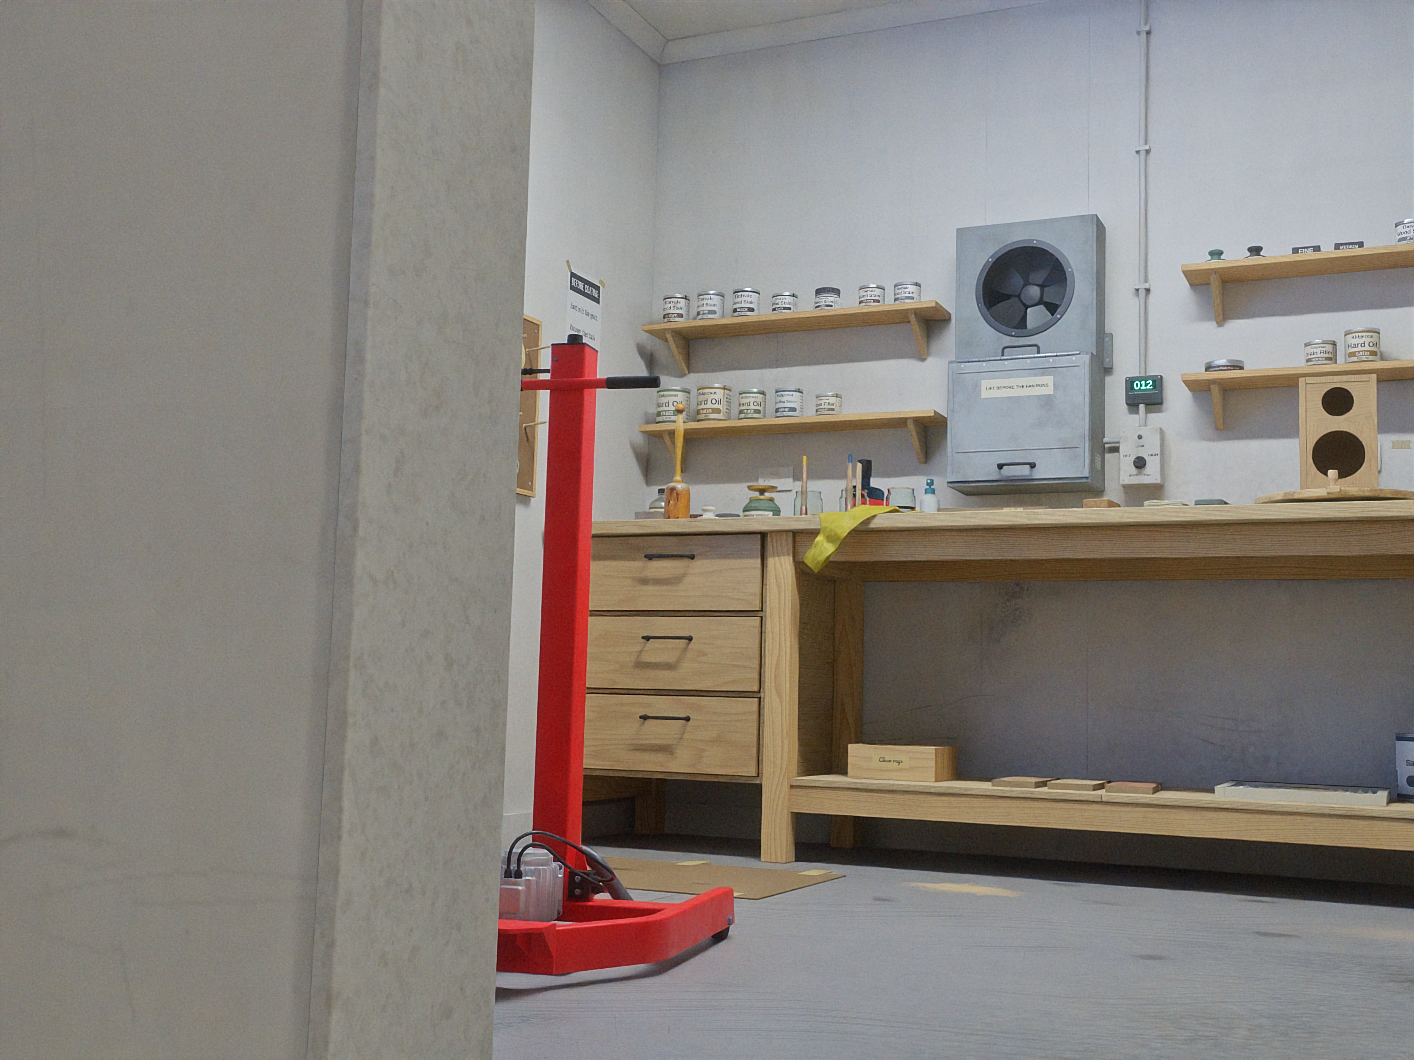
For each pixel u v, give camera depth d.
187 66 0.634
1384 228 4.212
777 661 4.127
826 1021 2.062
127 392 0.628
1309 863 4.105
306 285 0.596
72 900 0.610
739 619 4.188
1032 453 4.315
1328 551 3.618
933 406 4.676
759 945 2.685
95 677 0.618
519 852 2.458
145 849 0.598
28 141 0.666
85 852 0.610
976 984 2.371
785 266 4.928
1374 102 4.259
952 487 4.436
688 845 4.487
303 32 0.610
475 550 0.638
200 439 0.610
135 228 0.636
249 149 0.615
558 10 4.589
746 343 4.955
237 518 0.598
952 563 4.537
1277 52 4.378
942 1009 2.168
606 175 4.839
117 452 0.627
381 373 0.583
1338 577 4.106
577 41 4.690
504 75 0.666
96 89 0.653
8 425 0.653
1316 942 2.939
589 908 2.515
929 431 4.673
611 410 4.837
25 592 0.639
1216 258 4.280
